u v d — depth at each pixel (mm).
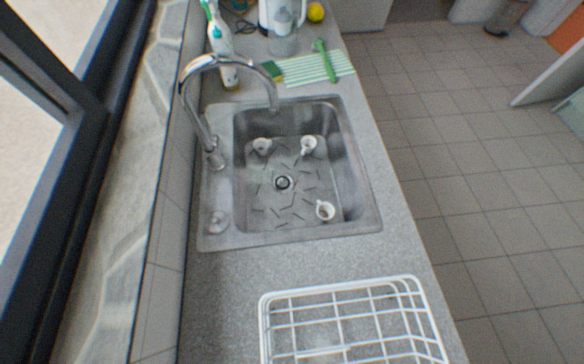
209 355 495
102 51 571
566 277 1422
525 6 2385
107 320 353
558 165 1815
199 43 946
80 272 385
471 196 1680
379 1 2395
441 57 2459
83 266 390
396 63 2404
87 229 419
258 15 1144
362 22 2560
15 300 303
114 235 415
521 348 1248
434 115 2058
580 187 1723
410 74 2322
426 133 1958
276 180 892
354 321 527
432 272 579
